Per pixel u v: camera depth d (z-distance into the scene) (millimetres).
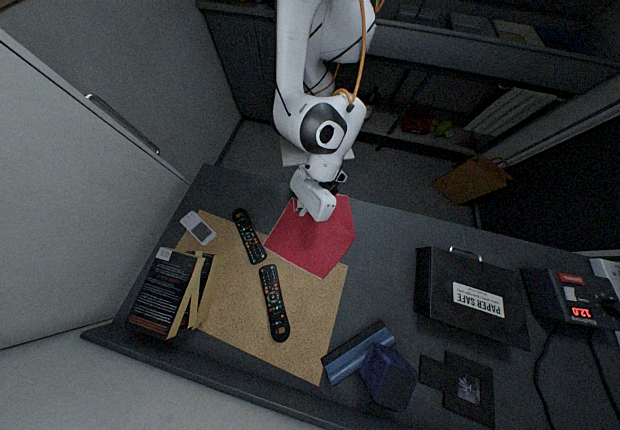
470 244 482
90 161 318
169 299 322
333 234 478
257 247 451
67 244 315
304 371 369
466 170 1238
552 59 786
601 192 785
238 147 1672
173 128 1030
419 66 972
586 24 888
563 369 373
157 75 860
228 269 448
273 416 295
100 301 397
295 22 224
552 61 792
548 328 404
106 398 245
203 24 1040
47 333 316
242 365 374
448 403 347
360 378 367
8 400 206
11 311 266
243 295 425
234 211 491
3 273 249
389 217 512
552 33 941
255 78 1311
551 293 387
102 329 368
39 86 239
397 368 307
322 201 357
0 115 215
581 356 383
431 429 336
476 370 368
